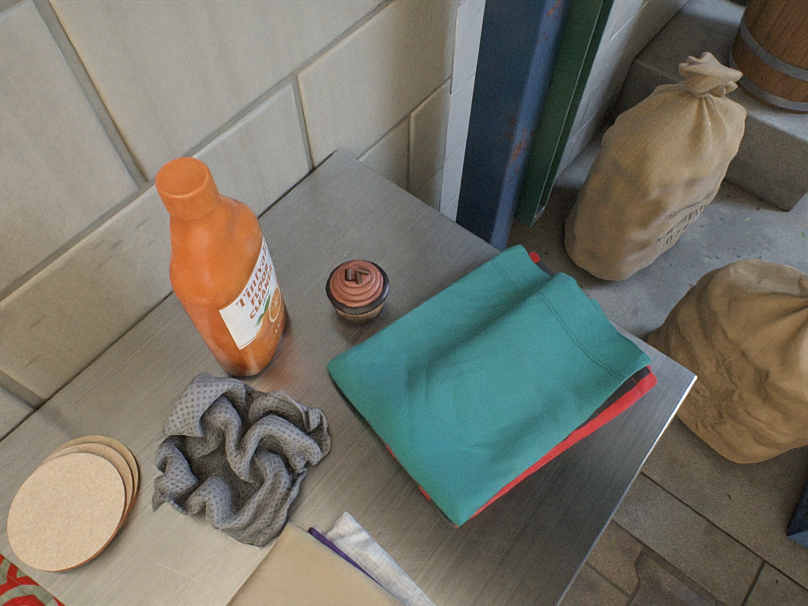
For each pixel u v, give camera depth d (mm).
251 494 558
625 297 1660
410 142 952
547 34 755
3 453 585
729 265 1262
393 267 690
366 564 524
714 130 1315
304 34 619
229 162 637
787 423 1196
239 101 599
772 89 1638
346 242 707
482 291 653
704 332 1253
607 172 1405
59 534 531
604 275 1614
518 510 557
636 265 1579
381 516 555
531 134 934
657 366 628
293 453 562
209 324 519
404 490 566
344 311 621
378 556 527
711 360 1264
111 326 635
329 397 612
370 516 555
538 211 1123
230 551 540
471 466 549
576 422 575
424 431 554
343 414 603
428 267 689
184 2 487
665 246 1600
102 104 485
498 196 995
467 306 644
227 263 481
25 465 579
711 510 1382
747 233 1766
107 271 586
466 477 540
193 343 643
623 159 1347
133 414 604
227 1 520
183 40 507
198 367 629
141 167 548
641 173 1329
